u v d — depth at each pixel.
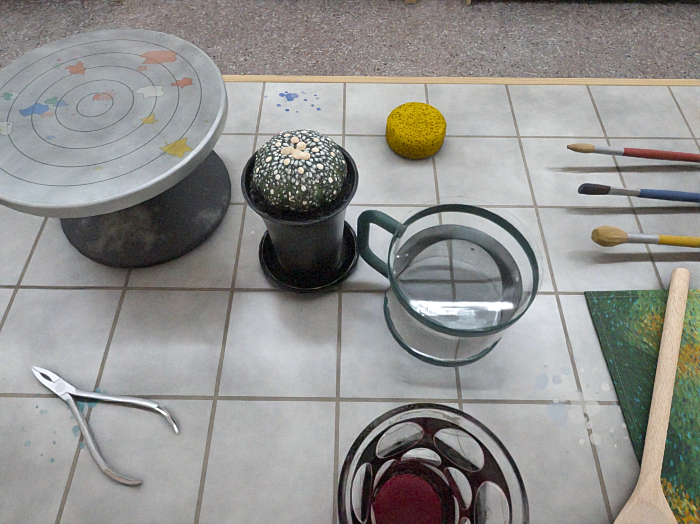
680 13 2.188
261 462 0.357
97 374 0.391
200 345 0.404
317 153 0.329
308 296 0.429
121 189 0.334
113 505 0.342
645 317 0.416
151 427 0.370
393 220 0.352
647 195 0.463
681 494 0.343
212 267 0.444
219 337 0.408
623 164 0.511
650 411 0.366
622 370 0.391
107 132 0.363
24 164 0.346
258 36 2.095
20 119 0.370
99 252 0.436
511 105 0.559
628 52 2.040
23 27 2.126
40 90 0.388
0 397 0.381
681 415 0.372
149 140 0.359
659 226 0.469
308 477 0.351
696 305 0.422
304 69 1.979
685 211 0.479
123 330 0.411
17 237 0.461
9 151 0.353
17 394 0.383
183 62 0.406
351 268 0.429
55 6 2.210
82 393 0.376
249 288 0.433
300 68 1.982
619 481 0.350
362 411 0.376
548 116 0.549
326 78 0.582
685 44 2.069
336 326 0.414
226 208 0.471
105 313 0.420
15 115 0.373
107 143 0.357
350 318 0.418
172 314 0.419
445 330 0.312
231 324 0.414
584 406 0.378
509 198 0.487
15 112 0.374
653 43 2.073
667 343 0.388
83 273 0.441
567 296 0.429
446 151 0.521
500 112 0.553
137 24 2.139
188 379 0.389
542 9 2.203
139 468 0.354
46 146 0.356
